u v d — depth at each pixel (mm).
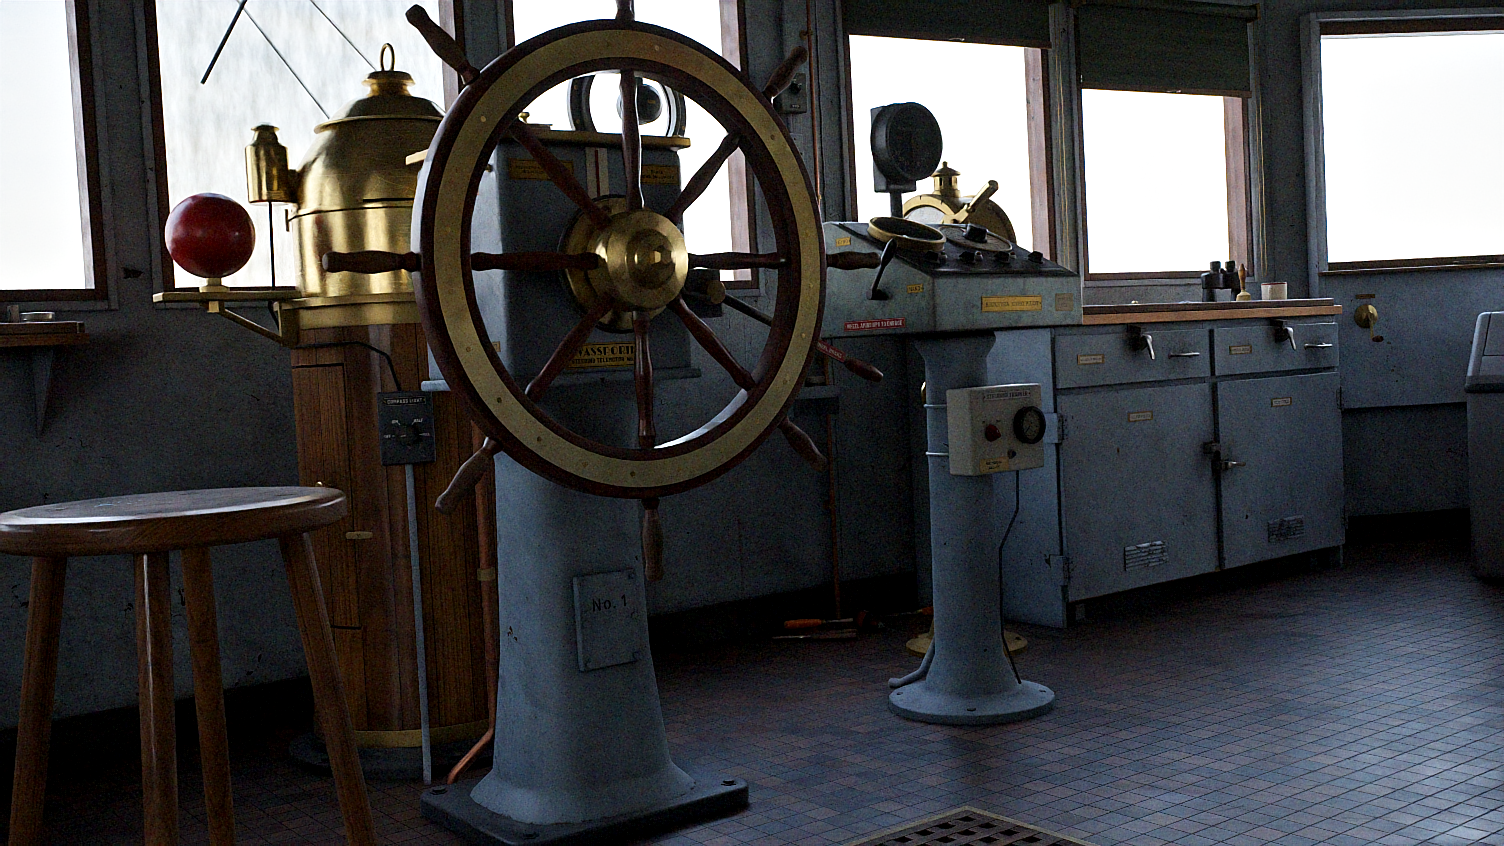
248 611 3473
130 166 3309
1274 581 4804
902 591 4658
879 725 3223
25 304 3173
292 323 3101
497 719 2717
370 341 3015
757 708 3436
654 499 2473
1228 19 5307
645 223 2431
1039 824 2506
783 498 4436
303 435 3125
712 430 2538
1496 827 2375
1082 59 4975
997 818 2518
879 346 4633
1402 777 2662
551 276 2499
